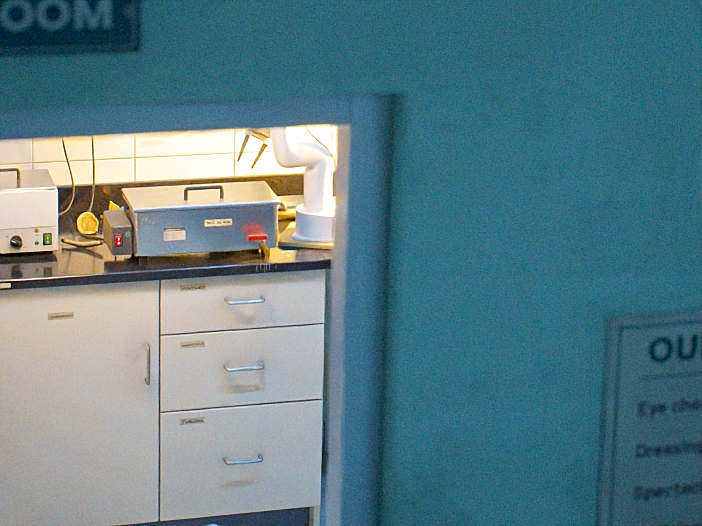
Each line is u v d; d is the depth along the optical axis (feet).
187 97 7.406
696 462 8.349
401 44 7.581
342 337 8.026
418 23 7.579
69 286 18.358
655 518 8.361
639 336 8.134
